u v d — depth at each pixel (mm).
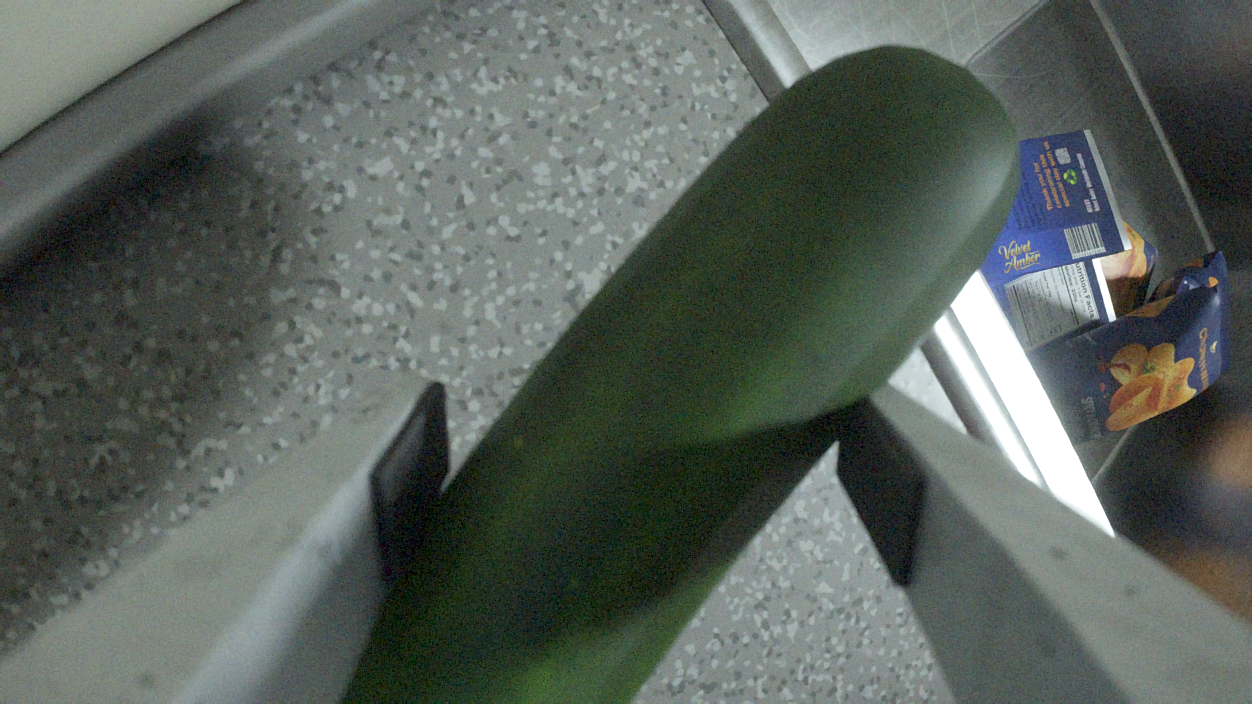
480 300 192
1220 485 447
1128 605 58
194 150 167
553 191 200
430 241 188
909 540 91
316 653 71
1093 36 550
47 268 154
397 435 99
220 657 53
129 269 161
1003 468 86
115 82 138
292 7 151
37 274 153
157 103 140
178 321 165
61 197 136
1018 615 65
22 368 151
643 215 209
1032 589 63
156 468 161
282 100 175
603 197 205
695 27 219
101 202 153
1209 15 492
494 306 193
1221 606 378
